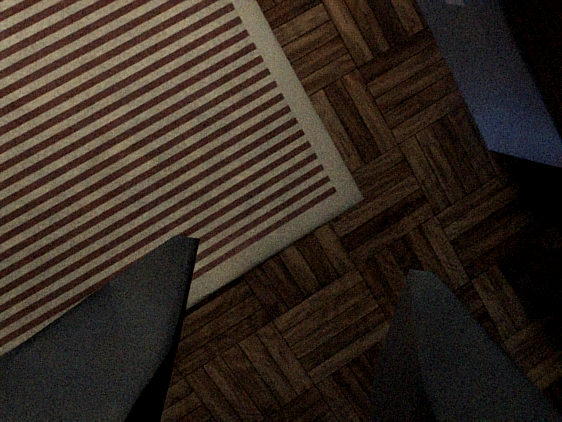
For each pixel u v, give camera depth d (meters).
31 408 0.060
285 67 1.374
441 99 1.497
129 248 1.342
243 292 1.437
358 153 1.461
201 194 1.366
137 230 1.341
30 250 1.287
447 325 0.074
